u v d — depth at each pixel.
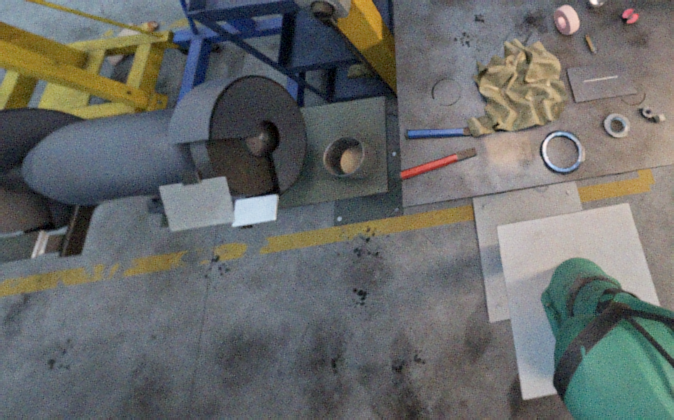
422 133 0.638
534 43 0.722
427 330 1.236
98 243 1.372
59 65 1.118
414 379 1.180
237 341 1.233
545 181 0.618
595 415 0.285
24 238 0.482
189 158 0.468
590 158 0.633
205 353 1.220
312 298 1.282
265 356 1.214
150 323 1.260
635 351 0.307
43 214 0.505
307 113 0.710
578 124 0.659
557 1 0.775
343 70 1.514
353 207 1.400
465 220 1.382
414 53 0.728
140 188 0.453
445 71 0.709
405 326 1.242
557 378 0.319
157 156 0.445
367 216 1.385
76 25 1.797
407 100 0.685
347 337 1.232
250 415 1.150
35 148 0.439
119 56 1.698
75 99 1.414
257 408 1.157
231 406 1.160
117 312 1.275
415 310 1.261
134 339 1.241
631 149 0.638
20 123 0.485
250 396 1.170
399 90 0.694
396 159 1.475
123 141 0.434
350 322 1.250
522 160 0.633
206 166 0.415
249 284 1.304
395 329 1.239
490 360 1.198
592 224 0.695
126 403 1.168
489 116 0.645
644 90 0.685
